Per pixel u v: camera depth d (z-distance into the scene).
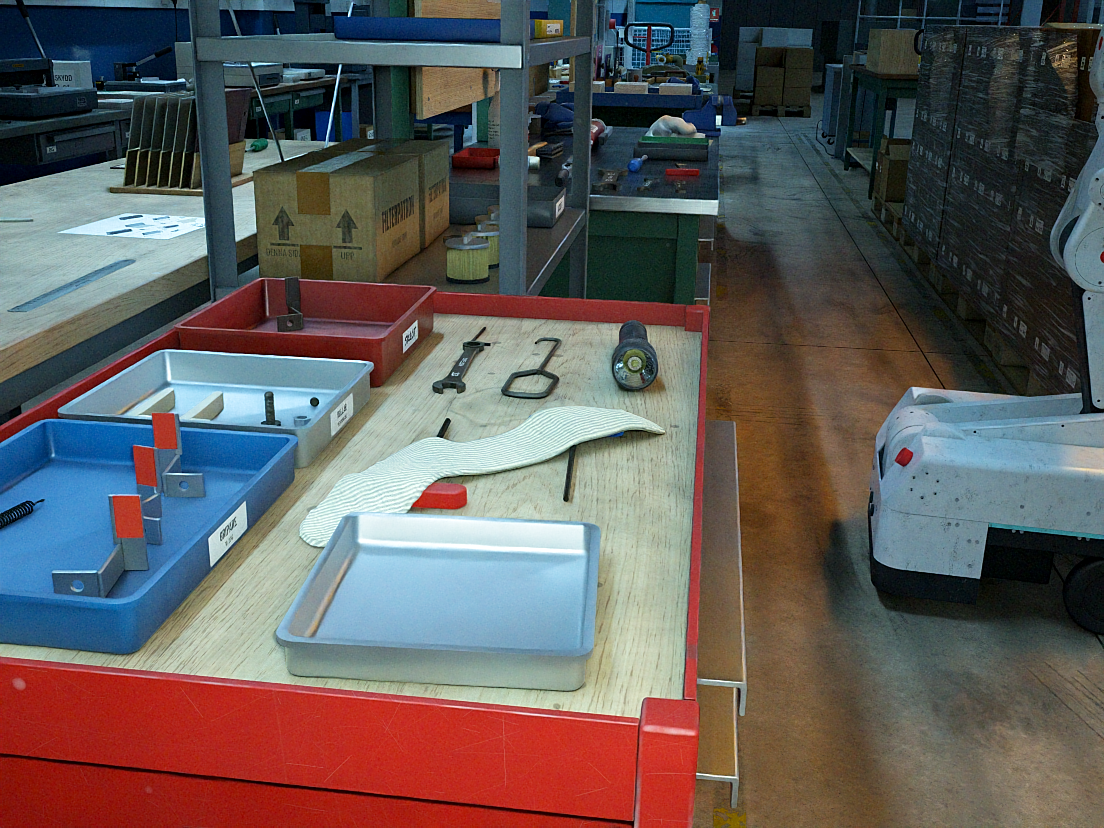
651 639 0.658
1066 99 3.766
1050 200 3.848
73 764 0.624
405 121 2.514
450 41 1.580
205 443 0.870
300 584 0.713
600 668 0.628
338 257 1.673
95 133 4.958
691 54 9.052
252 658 0.630
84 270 1.643
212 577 0.719
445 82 2.669
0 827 0.646
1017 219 4.237
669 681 0.617
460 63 1.496
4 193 2.302
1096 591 2.449
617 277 2.583
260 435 0.862
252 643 0.645
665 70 6.820
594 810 0.555
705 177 2.753
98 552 0.740
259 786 0.612
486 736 0.549
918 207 6.270
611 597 0.705
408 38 1.584
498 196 2.355
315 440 0.905
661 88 5.072
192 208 2.174
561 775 0.551
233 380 1.070
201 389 1.062
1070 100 3.706
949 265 5.368
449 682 0.606
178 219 2.054
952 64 5.596
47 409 0.954
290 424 0.977
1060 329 3.653
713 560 0.878
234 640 0.648
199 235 1.916
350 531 0.747
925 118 6.236
